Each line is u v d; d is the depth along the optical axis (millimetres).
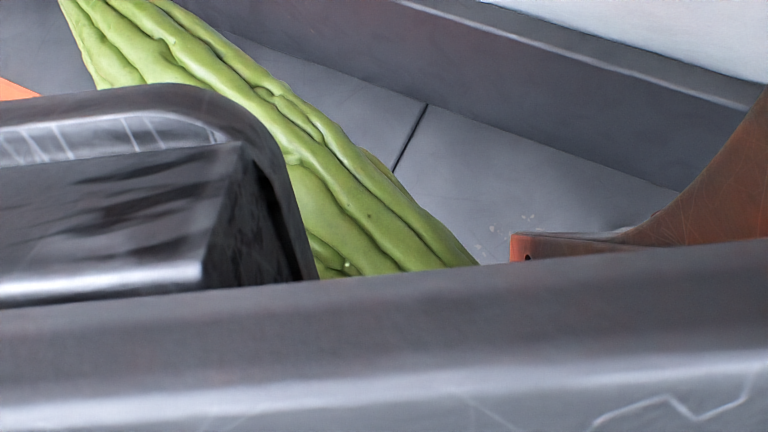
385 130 402
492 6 313
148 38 121
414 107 408
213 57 122
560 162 380
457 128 397
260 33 426
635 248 65
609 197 367
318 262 120
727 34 267
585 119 338
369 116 408
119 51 124
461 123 399
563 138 367
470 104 381
